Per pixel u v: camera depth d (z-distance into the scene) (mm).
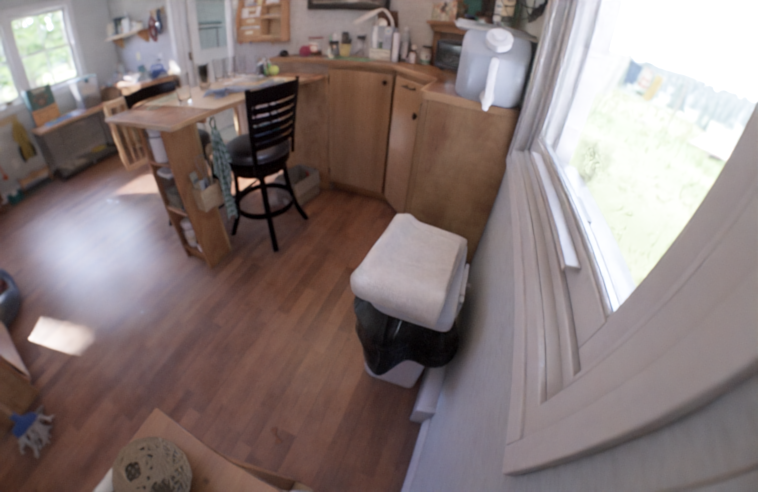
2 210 1640
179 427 233
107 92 2454
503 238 753
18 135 1717
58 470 515
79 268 1321
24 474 431
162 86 1422
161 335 1117
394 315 738
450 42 1340
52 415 655
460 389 662
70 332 988
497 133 918
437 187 1127
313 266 1598
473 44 775
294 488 661
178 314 1227
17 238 1400
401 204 1837
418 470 721
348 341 1245
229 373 1044
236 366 1075
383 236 832
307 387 1050
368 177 2041
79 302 1138
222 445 807
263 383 1036
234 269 1515
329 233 1839
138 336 1083
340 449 867
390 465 832
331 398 1025
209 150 1222
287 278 1508
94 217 1734
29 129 1840
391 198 1953
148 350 1041
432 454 649
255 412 934
